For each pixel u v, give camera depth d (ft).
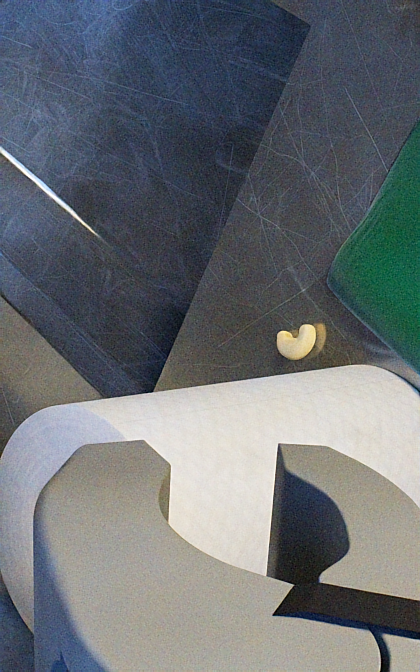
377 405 2.185
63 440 1.839
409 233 2.271
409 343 2.240
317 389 2.141
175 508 1.720
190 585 0.679
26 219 3.599
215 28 3.349
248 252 2.574
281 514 0.874
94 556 0.702
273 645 0.629
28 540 1.906
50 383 3.012
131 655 0.613
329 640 0.636
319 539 0.818
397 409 2.213
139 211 3.570
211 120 3.371
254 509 1.838
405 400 2.252
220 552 1.775
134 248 3.589
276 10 3.205
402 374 2.330
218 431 1.875
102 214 3.675
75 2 3.726
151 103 3.522
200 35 3.387
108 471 0.839
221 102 3.345
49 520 0.742
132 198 3.587
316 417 2.050
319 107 2.437
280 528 0.877
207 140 3.384
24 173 3.899
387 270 2.287
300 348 2.448
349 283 2.331
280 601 0.669
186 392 1.983
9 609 2.783
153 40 3.508
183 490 1.745
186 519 1.730
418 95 2.282
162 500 0.822
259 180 2.547
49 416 1.858
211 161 3.377
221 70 3.340
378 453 2.102
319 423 2.042
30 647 2.697
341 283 2.353
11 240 3.430
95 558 0.700
